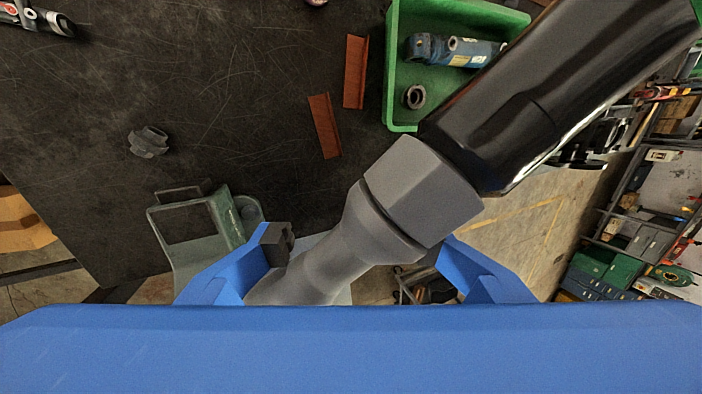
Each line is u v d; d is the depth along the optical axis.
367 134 0.406
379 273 1.930
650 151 2.659
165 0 0.242
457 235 2.156
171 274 1.227
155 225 0.246
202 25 0.262
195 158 0.316
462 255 0.070
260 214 0.372
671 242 2.570
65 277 1.032
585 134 0.529
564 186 2.627
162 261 0.357
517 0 0.410
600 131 0.500
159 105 0.277
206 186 0.283
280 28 0.292
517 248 2.814
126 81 0.256
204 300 0.057
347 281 0.076
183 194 0.257
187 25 0.257
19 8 0.188
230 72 0.291
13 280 0.834
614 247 3.113
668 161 2.547
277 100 0.327
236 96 0.305
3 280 0.821
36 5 0.208
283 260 0.085
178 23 0.253
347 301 0.680
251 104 0.316
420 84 0.401
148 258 0.347
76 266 0.900
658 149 2.596
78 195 0.281
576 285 3.834
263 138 0.341
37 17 0.195
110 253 0.323
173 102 0.281
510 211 2.364
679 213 2.799
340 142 0.392
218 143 0.320
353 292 1.900
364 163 0.428
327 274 0.074
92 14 0.225
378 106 0.391
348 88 0.351
